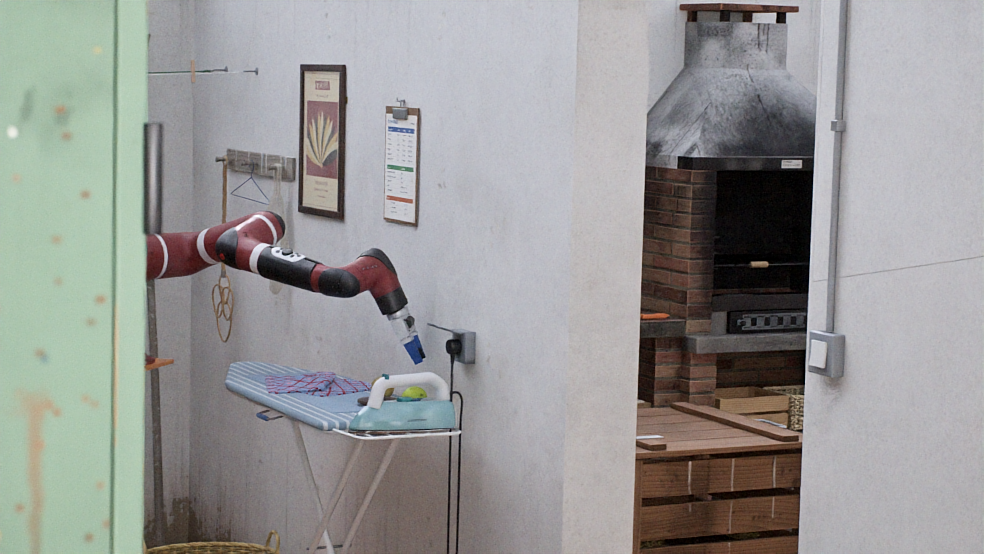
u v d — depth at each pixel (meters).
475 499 5.711
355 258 6.408
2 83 1.307
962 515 3.902
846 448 4.214
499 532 5.587
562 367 5.258
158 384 7.539
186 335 7.794
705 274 8.095
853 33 4.164
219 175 7.481
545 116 5.308
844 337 4.205
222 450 7.517
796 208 8.756
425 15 5.925
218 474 7.560
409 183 6.023
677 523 5.612
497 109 5.543
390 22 6.139
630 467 5.346
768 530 5.929
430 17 5.896
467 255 5.721
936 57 3.939
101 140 1.338
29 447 1.338
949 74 3.907
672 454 5.559
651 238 8.298
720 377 8.701
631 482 5.352
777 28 8.451
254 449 7.227
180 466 7.836
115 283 1.354
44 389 1.339
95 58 1.331
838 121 4.183
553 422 5.306
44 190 1.326
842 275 4.213
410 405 5.472
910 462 4.034
